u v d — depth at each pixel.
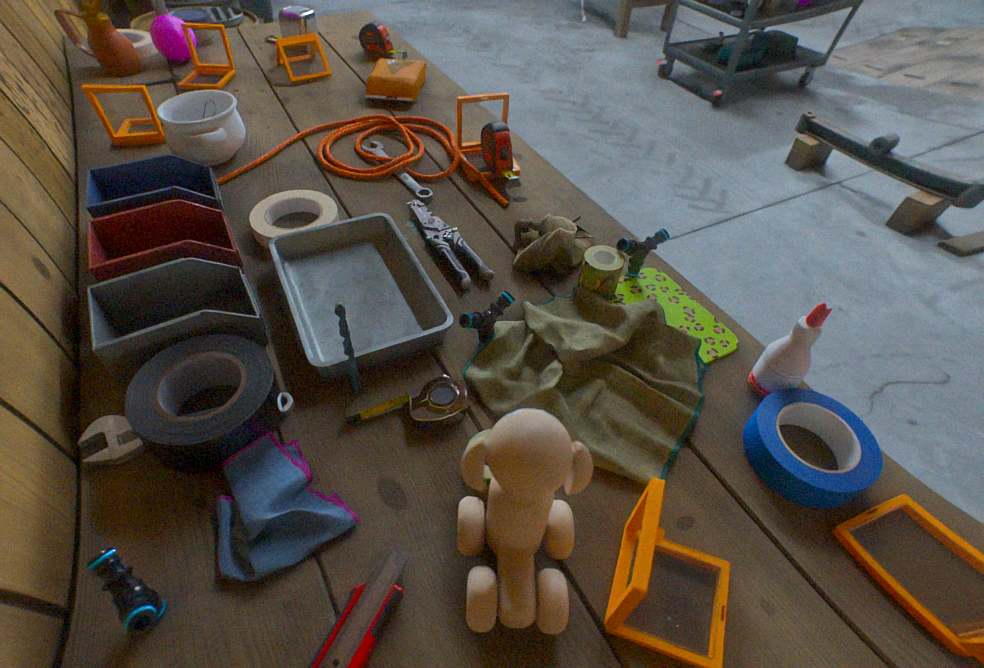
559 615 0.390
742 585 0.450
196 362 0.532
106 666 0.396
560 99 3.151
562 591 0.397
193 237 0.728
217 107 0.904
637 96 3.226
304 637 0.410
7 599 0.387
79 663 0.398
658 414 0.559
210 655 0.398
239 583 0.436
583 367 0.591
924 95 3.367
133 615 0.356
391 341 0.581
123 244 0.685
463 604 0.433
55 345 0.561
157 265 0.628
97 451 0.513
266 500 0.460
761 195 2.501
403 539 0.468
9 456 0.421
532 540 0.417
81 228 0.758
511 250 0.766
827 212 2.429
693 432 0.556
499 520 0.401
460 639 0.415
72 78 1.103
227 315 0.565
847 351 1.824
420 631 0.418
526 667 0.403
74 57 1.174
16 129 0.725
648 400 0.565
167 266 0.595
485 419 0.557
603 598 0.440
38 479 0.443
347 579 0.443
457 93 1.115
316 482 0.502
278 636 0.410
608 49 3.781
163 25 1.131
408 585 0.442
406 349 0.603
